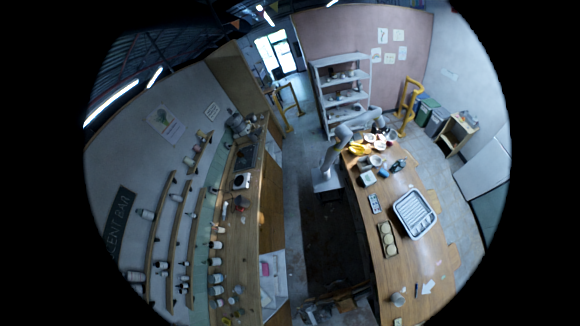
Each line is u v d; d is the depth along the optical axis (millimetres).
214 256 885
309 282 1129
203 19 867
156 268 315
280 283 1119
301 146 2731
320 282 1095
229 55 1423
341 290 839
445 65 976
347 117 2126
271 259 1113
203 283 592
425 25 792
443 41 736
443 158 1400
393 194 827
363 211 846
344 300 647
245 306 521
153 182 603
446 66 965
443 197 1086
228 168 1653
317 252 1393
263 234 1125
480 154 570
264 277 975
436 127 1488
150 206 515
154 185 605
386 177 910
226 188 1455
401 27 999
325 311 584
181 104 1010
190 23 730
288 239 1624
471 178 732
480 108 582
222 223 1143
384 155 1068
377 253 608
